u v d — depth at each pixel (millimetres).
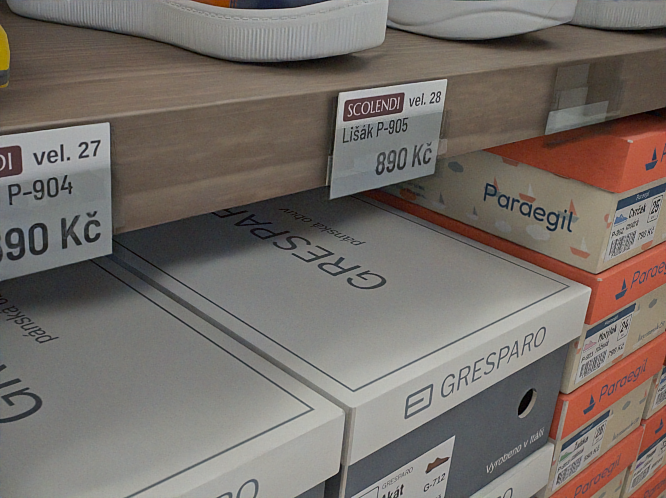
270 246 558
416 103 341
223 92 286
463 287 524
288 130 300
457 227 618
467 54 409
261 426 368
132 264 514
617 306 579
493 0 431
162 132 261
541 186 562
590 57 440
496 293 520
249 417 374
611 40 508
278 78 316
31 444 343
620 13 541
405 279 528
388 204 663
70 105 251
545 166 551
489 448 522
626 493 774
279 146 300
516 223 583
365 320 472
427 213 636
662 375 725
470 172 602
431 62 379
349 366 425
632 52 473
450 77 358
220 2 331
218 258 533
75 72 294
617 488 745
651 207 575
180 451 347
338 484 416
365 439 406
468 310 495
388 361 433
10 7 397
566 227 555
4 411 362
